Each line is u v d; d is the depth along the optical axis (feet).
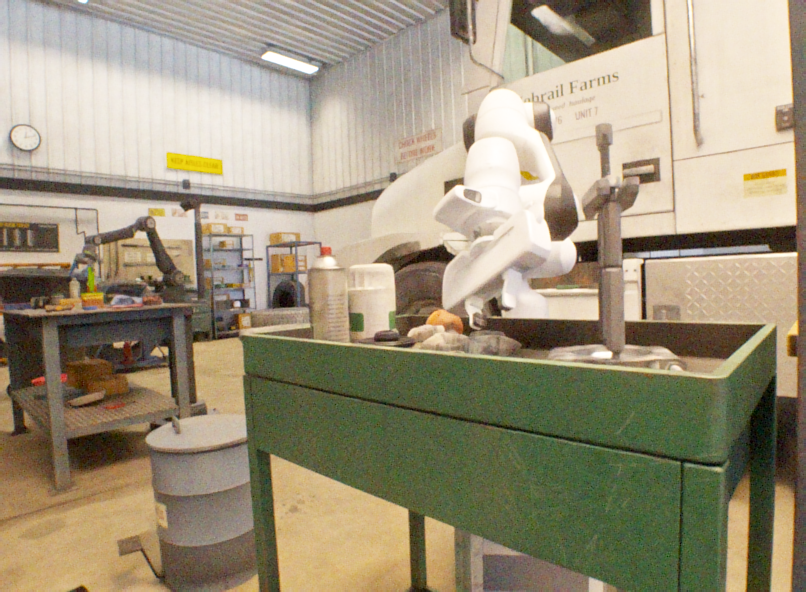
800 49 1.199
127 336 8.417
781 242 7.267
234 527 4.835
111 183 25.998
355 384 2.073
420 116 28.656
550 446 1.466
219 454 4.739
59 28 24.013
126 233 9.729
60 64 24.096
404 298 10.007
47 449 9.330
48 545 5.683
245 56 31.553
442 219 2.315
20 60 22.820
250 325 31.036
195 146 29.528
